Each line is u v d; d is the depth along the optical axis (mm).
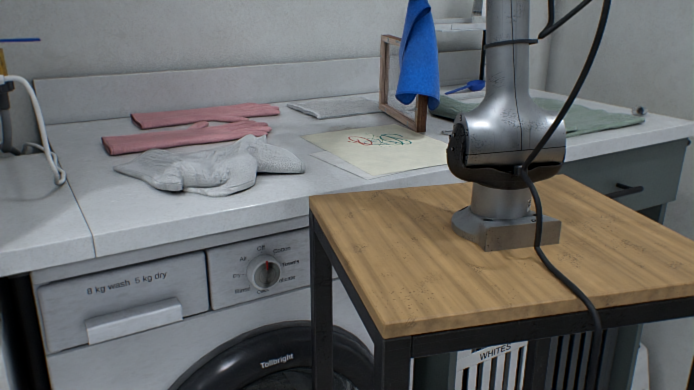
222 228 800
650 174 1273
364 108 1393
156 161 943
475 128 631
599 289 567
